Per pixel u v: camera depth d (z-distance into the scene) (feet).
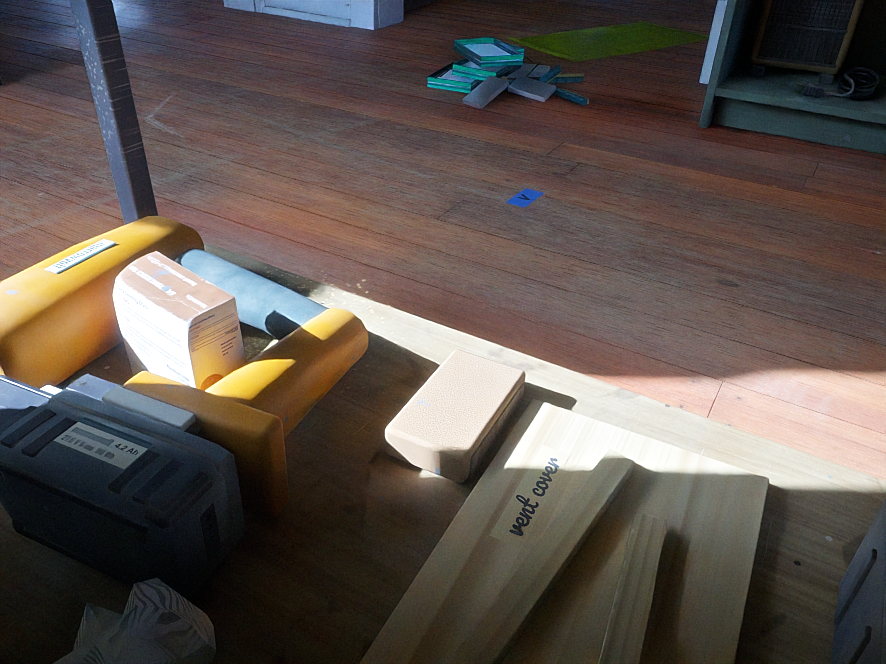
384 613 1.312
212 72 5.935
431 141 4.706
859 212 3.948
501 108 5.329
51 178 4.051
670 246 3.552
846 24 4.846
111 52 2.245
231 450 1.398
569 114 5.252
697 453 1.681
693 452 1.683
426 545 1.441
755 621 1.318
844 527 1.507
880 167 4.524
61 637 1.257
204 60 6.244
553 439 1.650
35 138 4.568
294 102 5.322
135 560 1.248
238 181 4.082
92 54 2.229
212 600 1.325
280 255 3.375
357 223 3.675
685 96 5.710
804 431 2.443
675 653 1.219
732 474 1.572
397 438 1.589
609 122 5.123
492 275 3.270
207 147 4.514
